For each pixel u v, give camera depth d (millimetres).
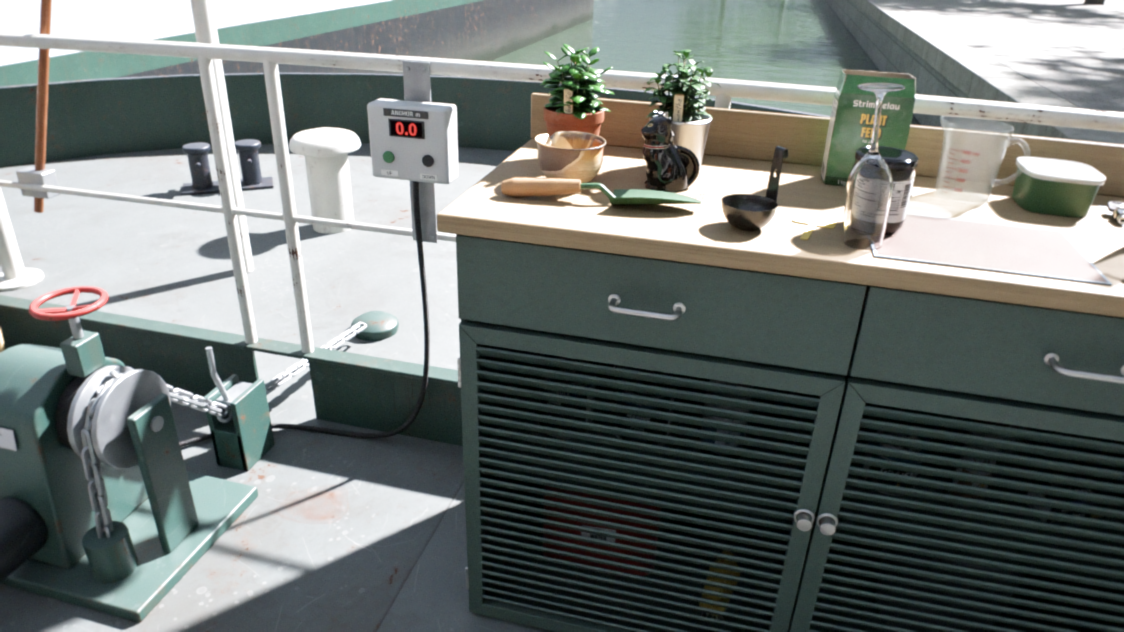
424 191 1710
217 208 1884
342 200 3339
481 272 1175
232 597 1535
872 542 1208
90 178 3997
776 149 1098
